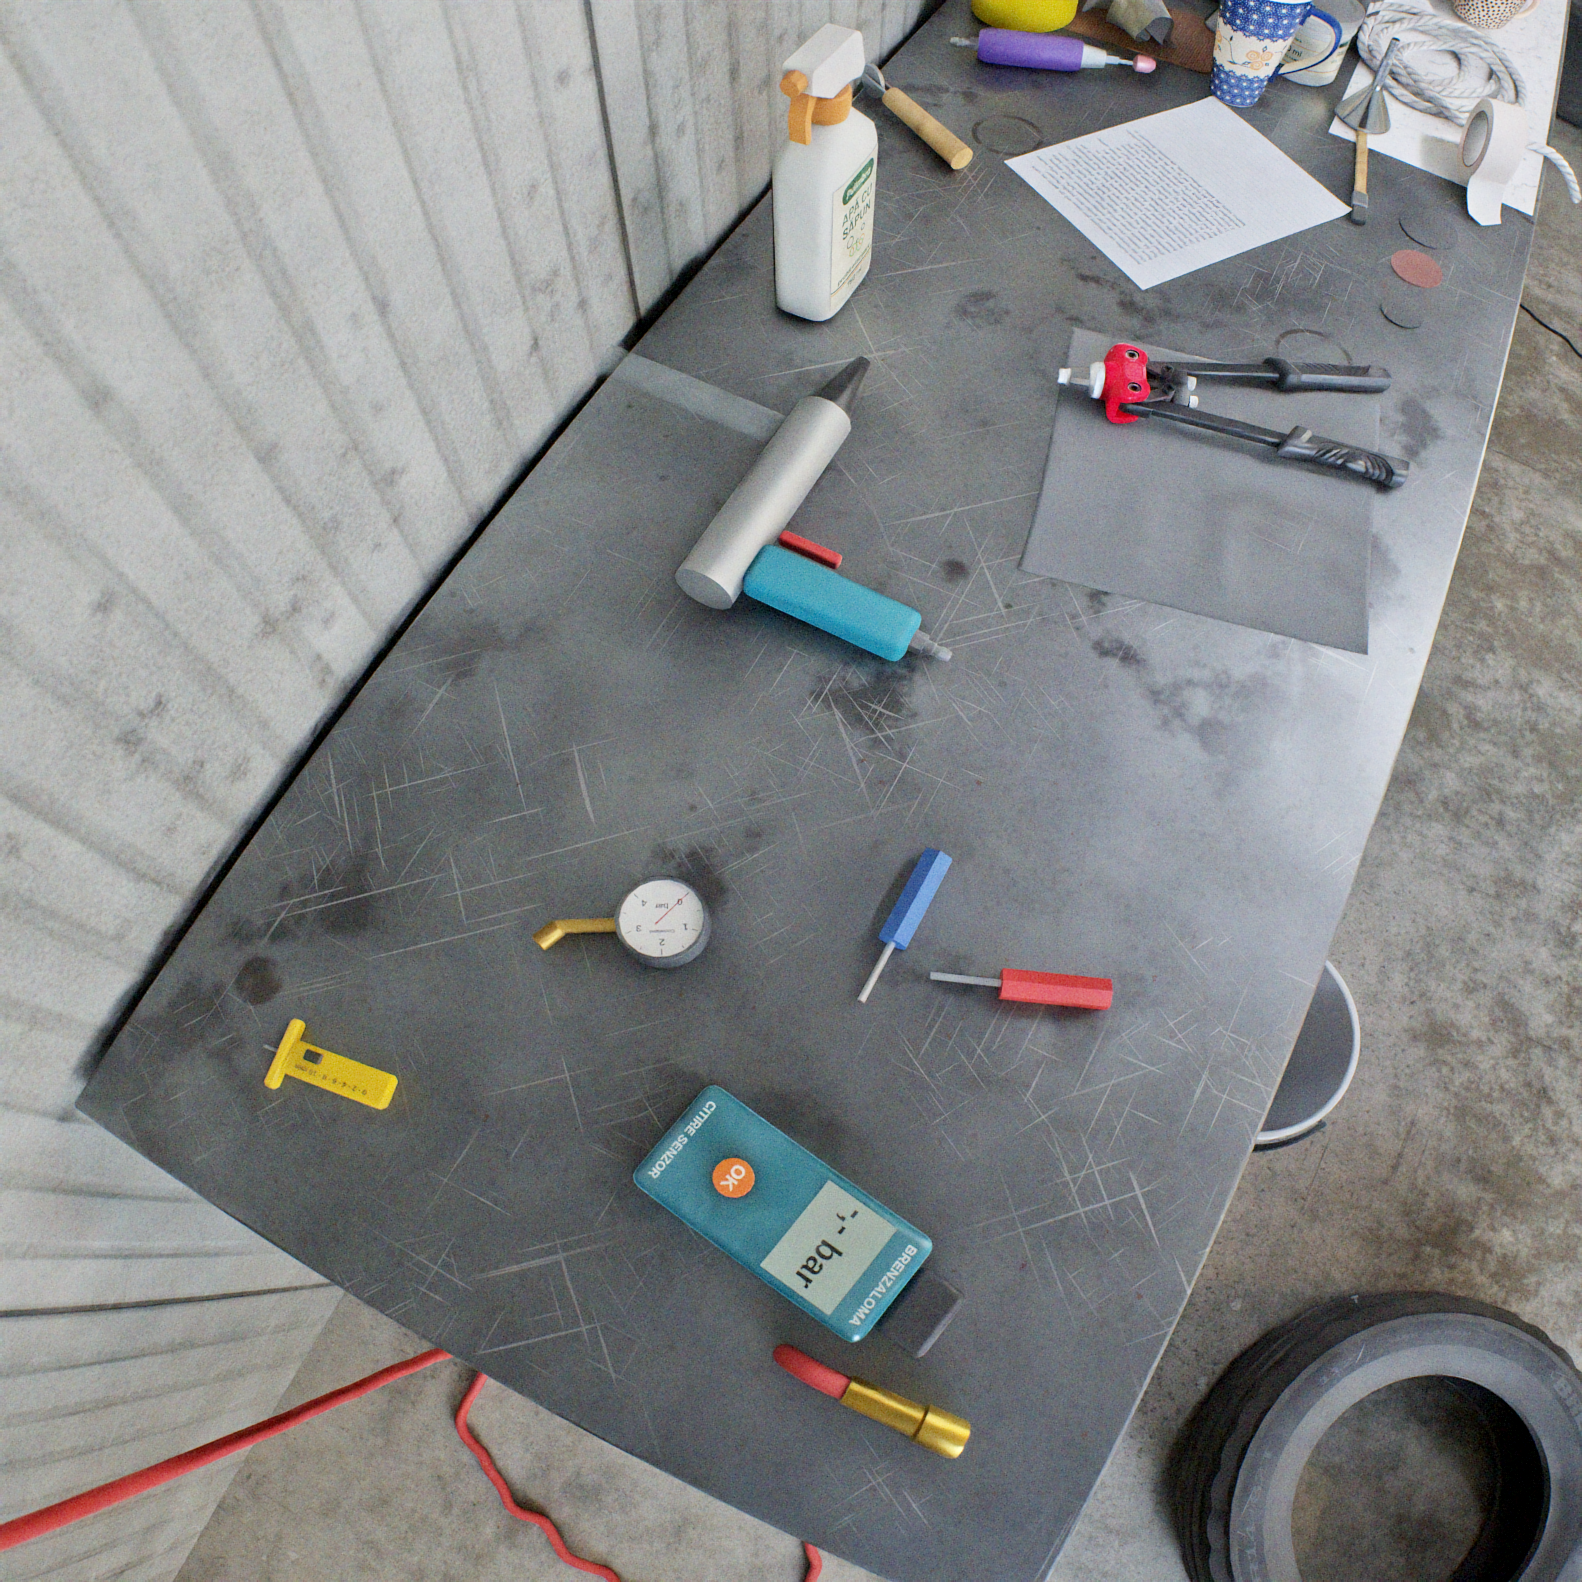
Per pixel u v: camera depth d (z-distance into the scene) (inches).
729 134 38.57
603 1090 28.65
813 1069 28.89
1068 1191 27.62
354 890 30.74
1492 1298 56.60
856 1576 51.64
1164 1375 55.64
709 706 32.98
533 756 32.36
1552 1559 45.20
